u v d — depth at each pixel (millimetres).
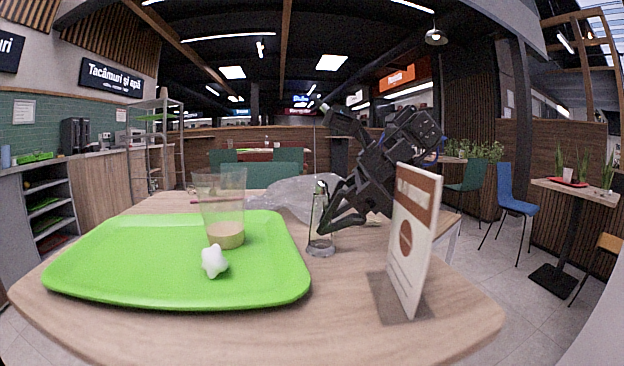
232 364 133
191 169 3996
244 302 193
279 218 434
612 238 473
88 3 774
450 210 2792
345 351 157
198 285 231
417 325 179
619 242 396
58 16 654
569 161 1707
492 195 2134
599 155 1163
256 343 162
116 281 192
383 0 2710
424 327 174
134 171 2397
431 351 142
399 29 3674
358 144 4474
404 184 232
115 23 1791
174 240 340
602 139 1084
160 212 484
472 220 2359
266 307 214
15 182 477
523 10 1529
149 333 139
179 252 302
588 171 1371
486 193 2230
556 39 2752
